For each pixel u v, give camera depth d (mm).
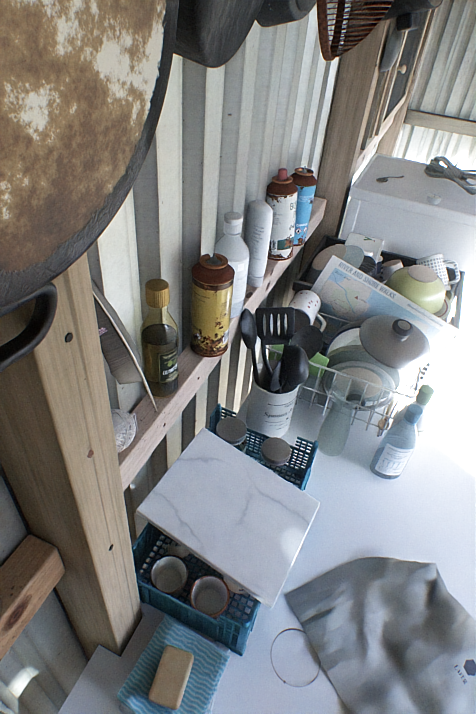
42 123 169
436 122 2380
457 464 1083
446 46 2219
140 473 823
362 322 1146
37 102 164
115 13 179
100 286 524
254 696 711
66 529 489
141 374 626
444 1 2146
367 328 1078
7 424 393
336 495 993
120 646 723
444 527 956
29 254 190
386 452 980
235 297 863
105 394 415
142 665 700
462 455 1104
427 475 1052
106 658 733
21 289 199
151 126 235
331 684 731
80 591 611
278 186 953
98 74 184
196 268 717
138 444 656
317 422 1147
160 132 530
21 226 180
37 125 168
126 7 183
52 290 273
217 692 711
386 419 1140
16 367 329
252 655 752
